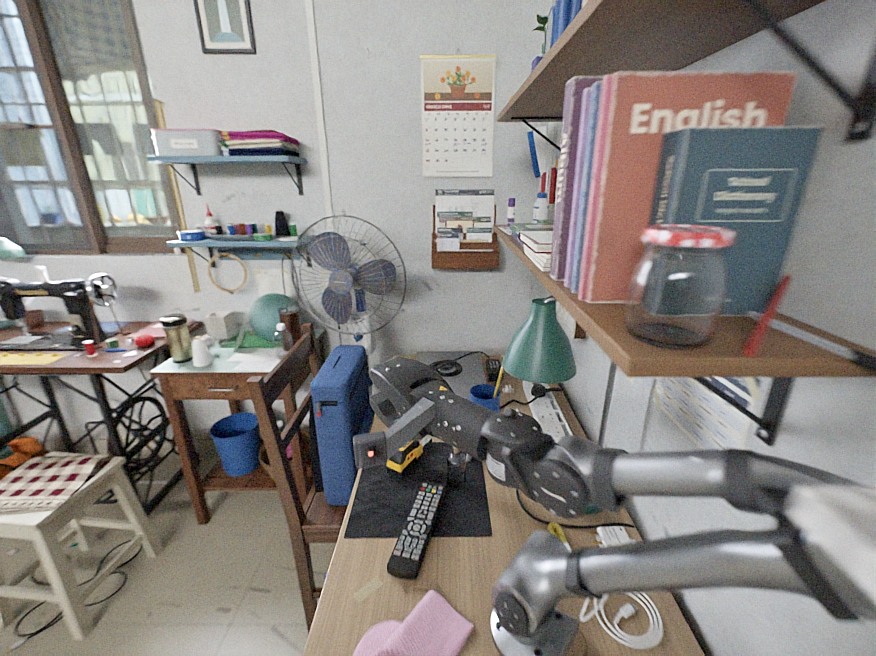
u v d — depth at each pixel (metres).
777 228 0.391
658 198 0.413
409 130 1.524
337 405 1.043
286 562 1.477
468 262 1.569
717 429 0.535
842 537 0.169
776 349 0.339
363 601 0.601
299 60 1.449
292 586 1.389
